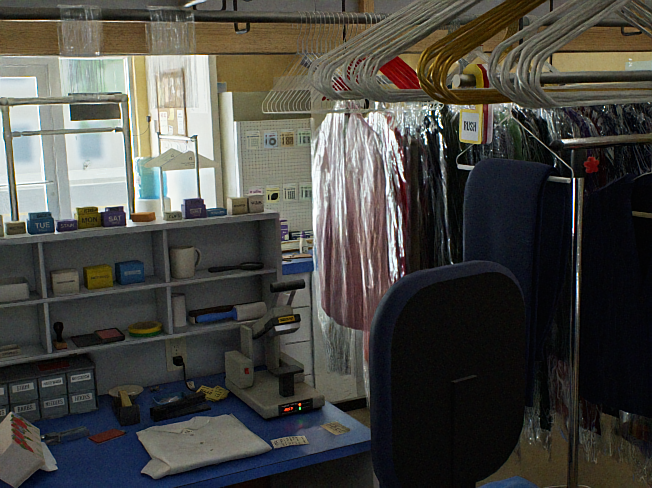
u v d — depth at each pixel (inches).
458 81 72.22
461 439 60.08
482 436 61.74
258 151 243.66
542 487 151.09
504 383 62.42
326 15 79.28
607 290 88.07
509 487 145.18
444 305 57.88
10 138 156.50
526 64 16.94
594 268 88.75
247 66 321.68
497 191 75.35
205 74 248.34
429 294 56.94
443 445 59.51
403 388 56.62
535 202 71.67
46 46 90.94
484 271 59.83
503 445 63.21
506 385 62.58
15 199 158.50
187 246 106.61
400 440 57.05
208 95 248.20
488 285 60.15
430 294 56.99
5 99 155.10
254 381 104.19
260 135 243.25
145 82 304.83
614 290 87.16
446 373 58.80
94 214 99.84
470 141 74.22
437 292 57.35
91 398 100.33
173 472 81.98
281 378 98.17
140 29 95.24
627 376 86.90
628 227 84.38
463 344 59.42
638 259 84.06
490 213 76.36
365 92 24.90
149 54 97.58
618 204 85.19
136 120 307.15
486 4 118.01
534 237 72.30
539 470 157.87
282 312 97.31
